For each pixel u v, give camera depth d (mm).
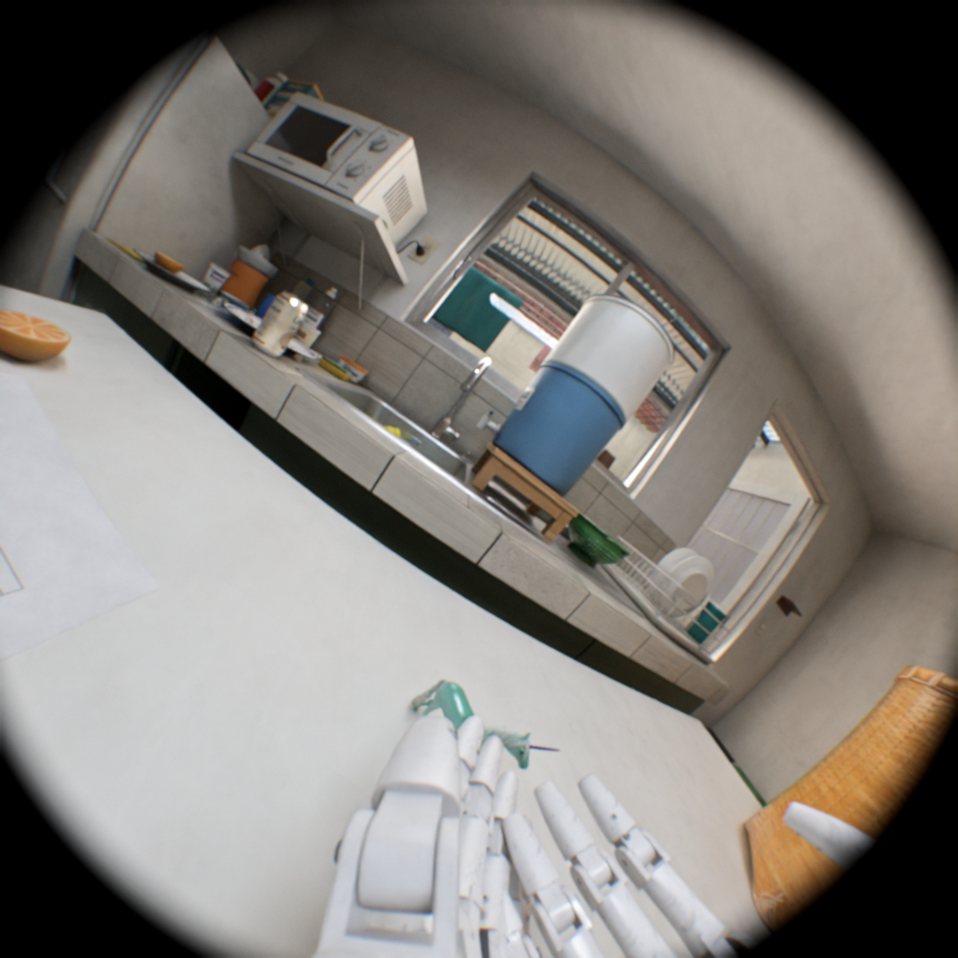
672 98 456
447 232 862
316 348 945
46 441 121
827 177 369
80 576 97
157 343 406
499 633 382
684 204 766
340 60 622
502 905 53
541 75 579
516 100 701
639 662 532
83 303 368
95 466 147
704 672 552
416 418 1009
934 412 524
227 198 549
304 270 872
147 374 284
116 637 94
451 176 801
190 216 499
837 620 1149
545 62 529
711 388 985
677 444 1038
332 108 447
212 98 323
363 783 124
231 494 256
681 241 844
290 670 161
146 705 84
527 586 483
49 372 154
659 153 643
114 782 55
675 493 1083
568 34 421
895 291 427
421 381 981
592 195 814
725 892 129
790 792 189
